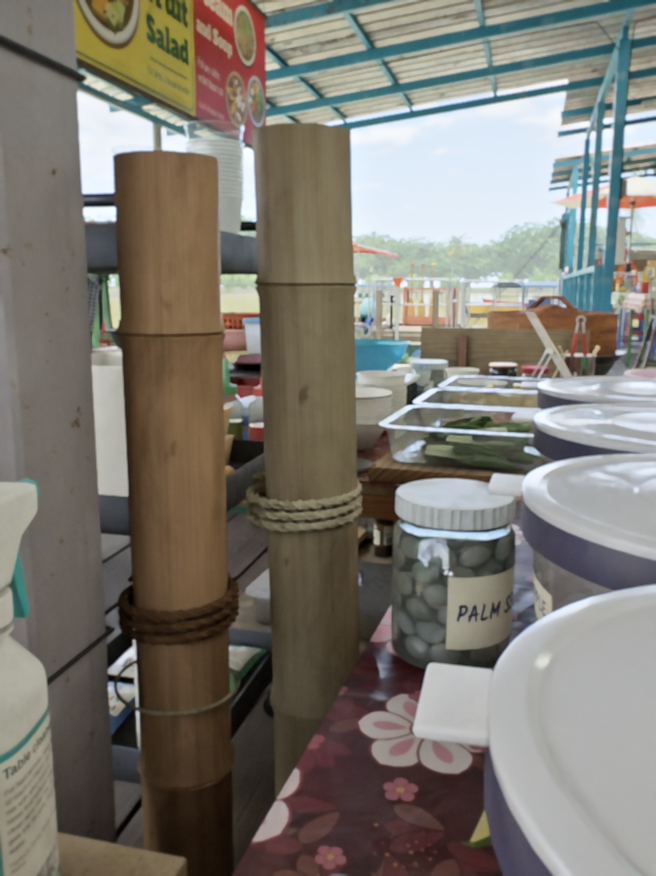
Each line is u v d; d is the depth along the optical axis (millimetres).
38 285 644
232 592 817
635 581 416
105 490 1012
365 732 602
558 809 202
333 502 842
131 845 1136
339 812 511
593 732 241
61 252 673
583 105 8822
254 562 2318
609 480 555
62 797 718
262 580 1756
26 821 417
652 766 224
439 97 7735
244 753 1360
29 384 639
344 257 819
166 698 797
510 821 212
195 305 733
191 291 729
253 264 1169
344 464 853
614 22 6048
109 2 2855
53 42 647
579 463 602
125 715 1193
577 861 184
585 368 2457
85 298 712
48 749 443
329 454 841
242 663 1337
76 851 504
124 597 811
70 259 686
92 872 486
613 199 5980
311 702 891
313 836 489
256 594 1676
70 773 729
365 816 507
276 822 501
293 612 877
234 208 1204
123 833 1161
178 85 3432
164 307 723
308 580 864
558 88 7514
